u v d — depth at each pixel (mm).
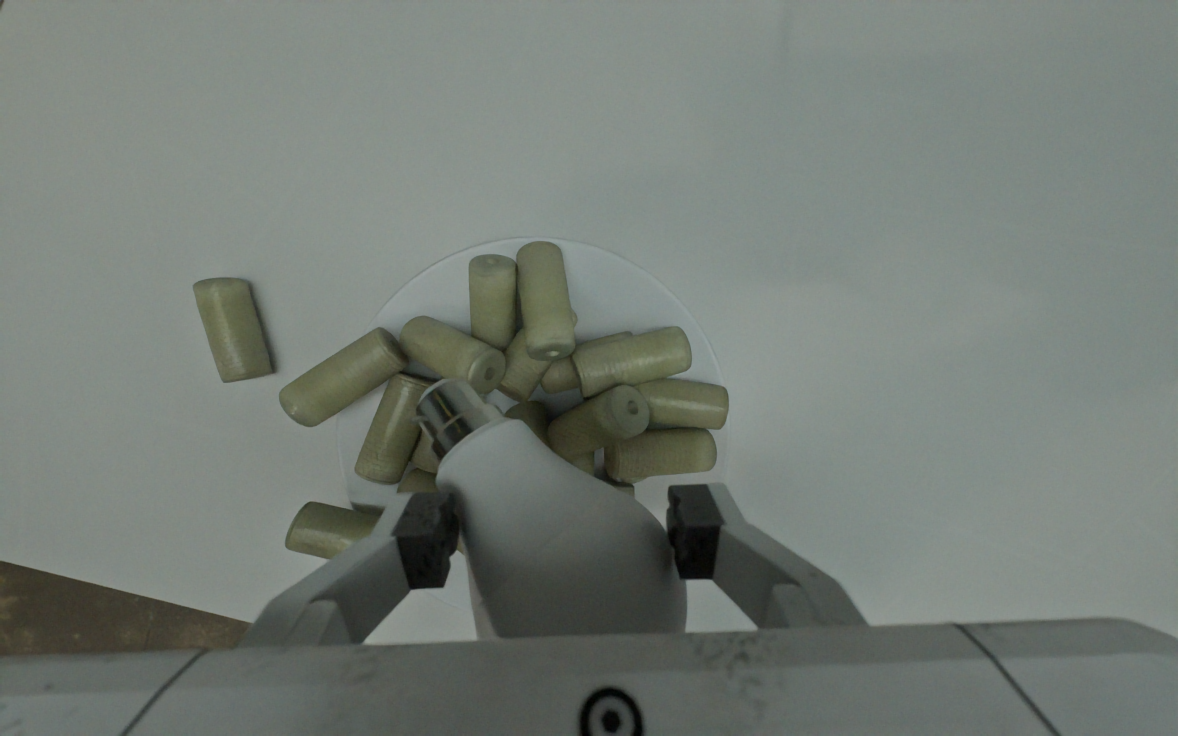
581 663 59
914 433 296
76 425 261
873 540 301
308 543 210
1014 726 51
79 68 245
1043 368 298
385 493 244
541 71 261
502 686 56
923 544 304
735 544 92
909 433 296
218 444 267
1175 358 304
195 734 52
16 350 256
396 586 97
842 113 275
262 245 260
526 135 264
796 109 273
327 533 212
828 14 269
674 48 265
